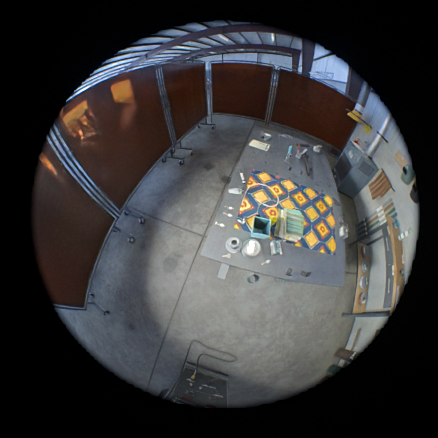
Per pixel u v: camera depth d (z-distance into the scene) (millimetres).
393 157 657
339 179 1856
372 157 1227
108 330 808
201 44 5168
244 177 887
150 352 790
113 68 3070
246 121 3249
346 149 1574
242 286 1304
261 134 1223
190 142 2609
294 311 1112
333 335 806
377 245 1021
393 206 768
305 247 645
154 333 956
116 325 894
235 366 777
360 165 1281
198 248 1517
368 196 1420
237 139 2652
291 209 762
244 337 997
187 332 1016
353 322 810
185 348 899
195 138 2695
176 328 1030
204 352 887
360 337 484
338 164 1898
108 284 1180
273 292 1254
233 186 847
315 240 662
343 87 1454
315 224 713
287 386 456
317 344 797
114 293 1134
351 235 1539
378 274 811
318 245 646
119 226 1625
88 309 877
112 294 1120
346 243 1480
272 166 955
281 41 3356
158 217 1707
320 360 617
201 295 1251
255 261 622
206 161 2251
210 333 1025
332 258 601
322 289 1201
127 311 1045
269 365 748
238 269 1399
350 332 728
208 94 5847
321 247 639
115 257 1388
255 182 864
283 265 606
